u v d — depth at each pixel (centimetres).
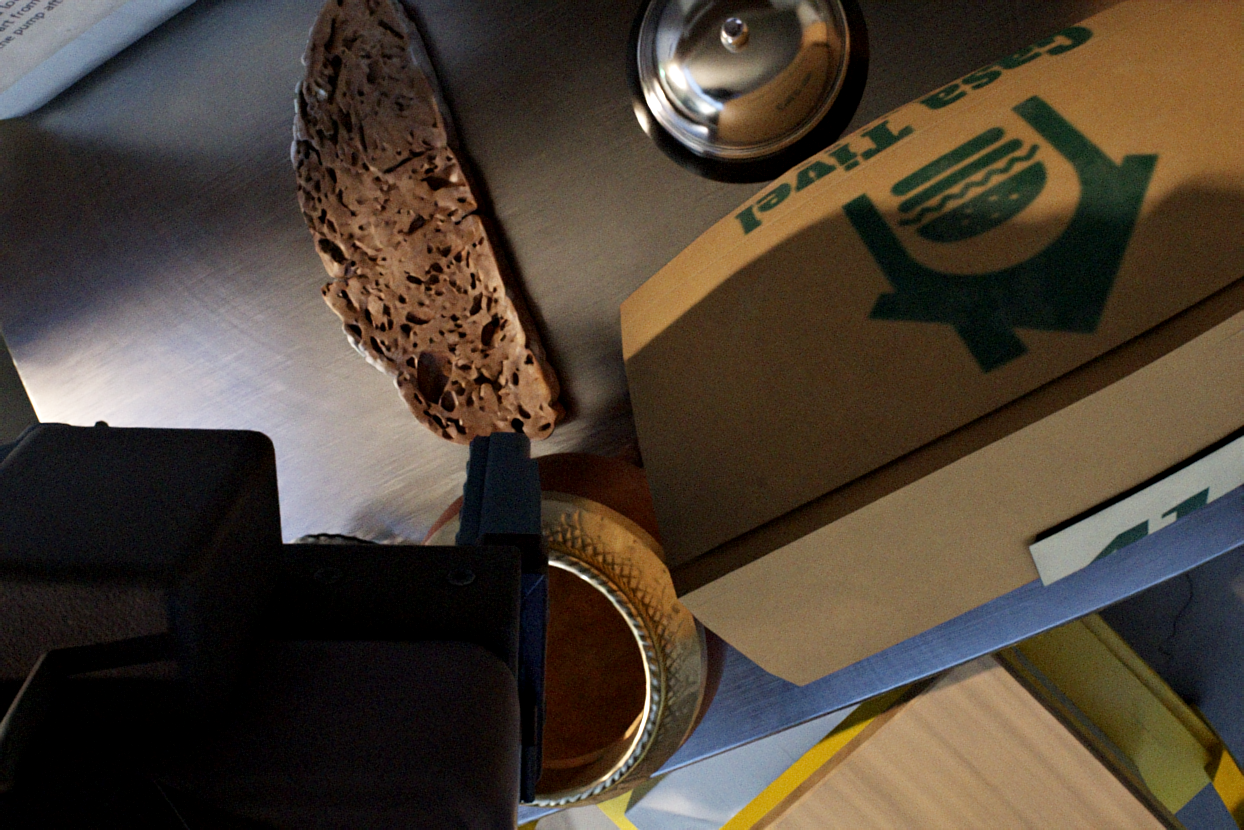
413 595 13.8
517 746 12.2
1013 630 37.1
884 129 24.9
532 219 38.9
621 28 37.5
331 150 38.9
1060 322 17.7
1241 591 113.3
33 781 9.2
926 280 20.1
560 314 39.1
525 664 16.1
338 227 39.1
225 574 11.3
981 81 24.2
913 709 43.8
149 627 10.4
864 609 20.5
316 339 41.2
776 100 32.6
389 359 38.9
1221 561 113.5
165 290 42.3
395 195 38.5
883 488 17.6
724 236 25.7
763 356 21.2
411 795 10.6
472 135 39.0
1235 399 17.9
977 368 18.0
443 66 38.9
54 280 43.3
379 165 38.5
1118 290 17.4
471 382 38.7
